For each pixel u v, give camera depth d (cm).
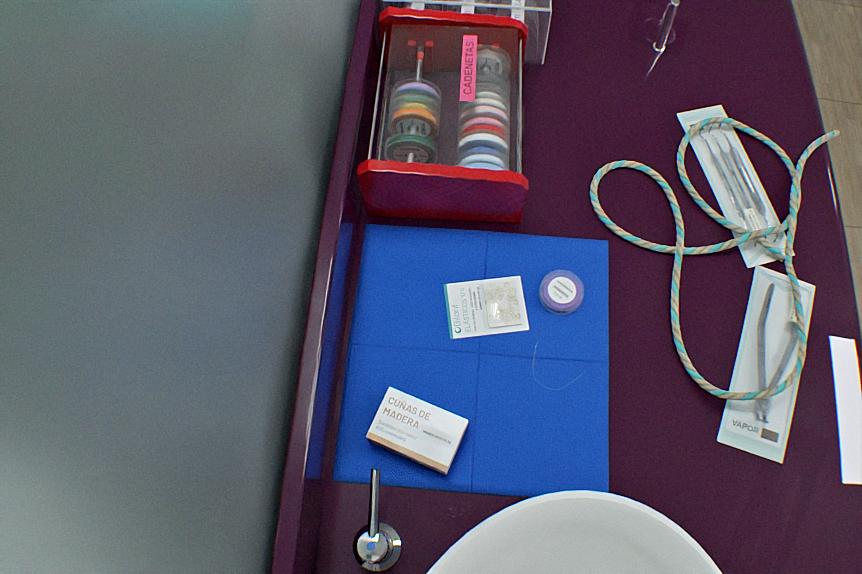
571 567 57.7
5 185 21.0
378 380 70.9
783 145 80.9
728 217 77.1
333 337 67.1
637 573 55.2
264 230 51.3
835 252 74.9
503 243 76.6
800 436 66.8
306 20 58.2
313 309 63.6
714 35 88.1
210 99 38.6
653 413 68.6
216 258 41.6
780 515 63.8
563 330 72.4
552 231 77.1
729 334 71.6
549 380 70.3
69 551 25.6
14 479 22.0
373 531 59.7
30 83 21.7
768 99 83.7
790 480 65.1
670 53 86.9
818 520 63.3
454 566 51.6
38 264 23.3
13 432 22.0
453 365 71.3
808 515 63.5
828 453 65.9
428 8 90.9
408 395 67.3
